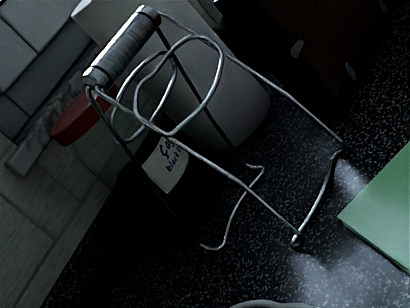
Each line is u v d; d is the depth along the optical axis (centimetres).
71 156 66.1
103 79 42.0
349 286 38.6
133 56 44.3
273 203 52.2
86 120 53.1
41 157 63.5
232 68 63.4
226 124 63.8
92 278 62.5
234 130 64.2
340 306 37.9
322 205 46.9
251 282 46.4
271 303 42.0
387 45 57.5
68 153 65.9
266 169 57.3
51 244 62.0
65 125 54.1
